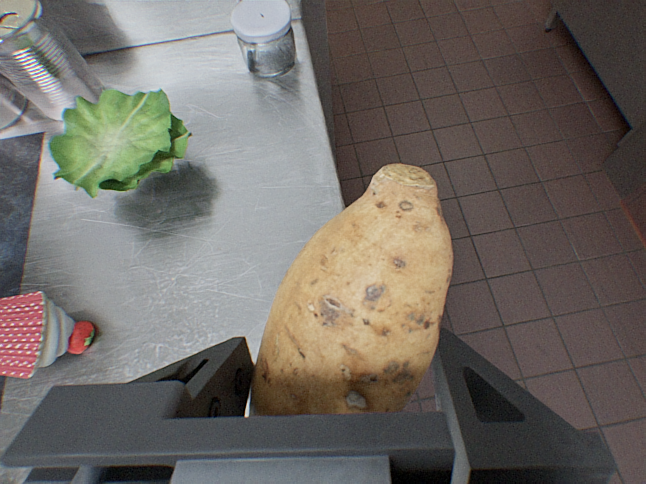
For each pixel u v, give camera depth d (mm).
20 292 370
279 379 111
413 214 104
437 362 122
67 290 368
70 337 333
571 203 1375
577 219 1349
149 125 371
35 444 77
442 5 1833
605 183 1401
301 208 392
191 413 89
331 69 1699
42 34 379
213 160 422
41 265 381
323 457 72
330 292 104
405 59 1704
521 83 1613
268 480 69
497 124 1533
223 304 355
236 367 121
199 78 474
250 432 74
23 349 293
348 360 103
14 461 76
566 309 1224
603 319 1206
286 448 71
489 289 1264
